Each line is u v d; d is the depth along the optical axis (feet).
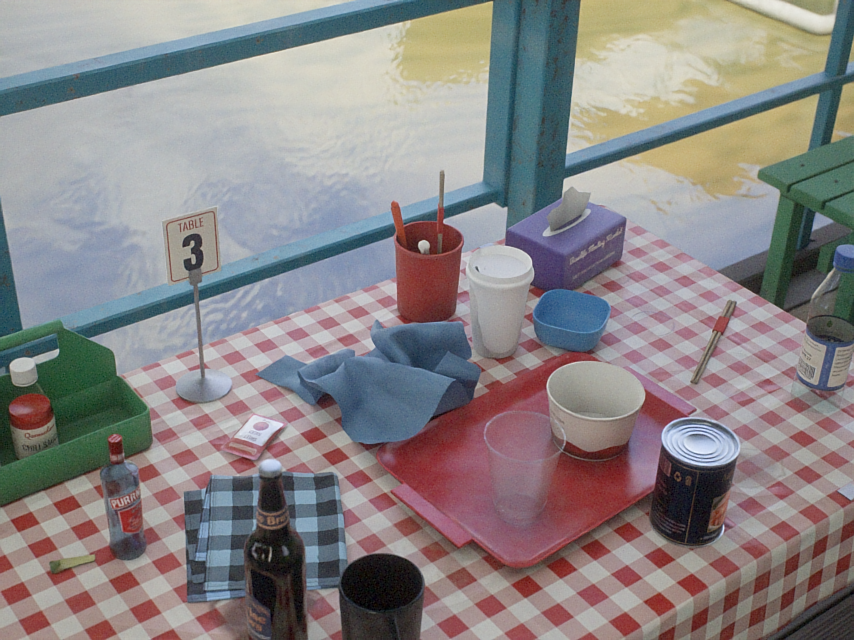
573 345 5.745
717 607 4.695
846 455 5.262
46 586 4.534
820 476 5.146
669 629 4.561
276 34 6.958
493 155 8.479
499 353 5.735
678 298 6.225
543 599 4.546
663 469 4.701
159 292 7.387
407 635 4.112
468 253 6.526
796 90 10.064
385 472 5.095
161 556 4.671
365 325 5.957
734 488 5.072
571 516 4.888
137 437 5.099
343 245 7.954
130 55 6.589
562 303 6.010
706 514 4.700
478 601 4.530
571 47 7.898
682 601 4.562
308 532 4.771
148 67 6.590
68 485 4.981
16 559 4.640
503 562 4.582
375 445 5.233
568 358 5.670
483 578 4.625
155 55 6.598
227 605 4.482
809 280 11.101
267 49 6.968
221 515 4.839
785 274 10.149
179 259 5.140
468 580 4.615
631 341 5.908
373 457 5.169
